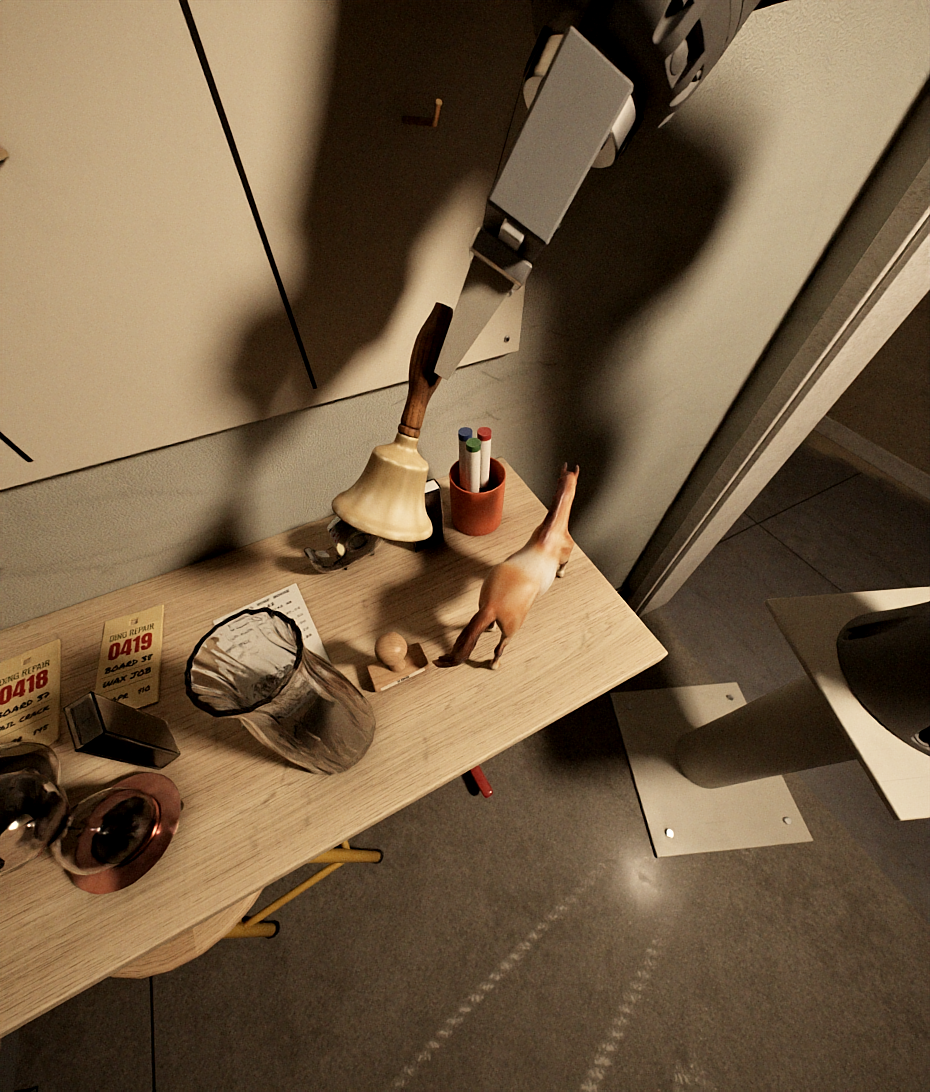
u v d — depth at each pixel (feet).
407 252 1.189
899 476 6.346
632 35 0.587
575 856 3.563
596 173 1.327
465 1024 2.974
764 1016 2.994
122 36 0.730
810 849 3.588
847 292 2.099
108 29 0.719
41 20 0.685
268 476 1.594
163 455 1.354
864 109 1.610
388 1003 3.038
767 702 2.822
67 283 0.922
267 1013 3.010
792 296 2.280
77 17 0.698
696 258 1.772
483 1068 2.851
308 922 3.310
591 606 1.596
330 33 0.834
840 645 2.127
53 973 0.990
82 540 1.440
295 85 0.863
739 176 1.574
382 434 1.695
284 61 0.833
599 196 1.385
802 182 1.733
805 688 2.487
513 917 3.325
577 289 1.613
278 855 1.128
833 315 2.184
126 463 1.319
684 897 3.396
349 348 1.315
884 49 1.466
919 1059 2.869
